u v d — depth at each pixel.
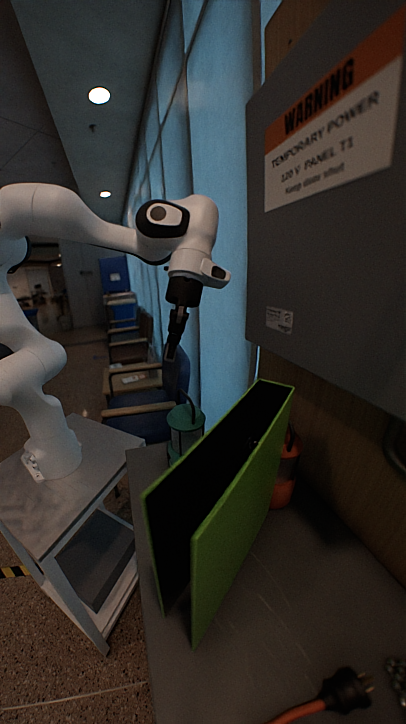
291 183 0.295
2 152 2.857
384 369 0.217
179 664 0.255
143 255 0.542
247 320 0.481
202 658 0.258
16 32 1.367
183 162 1.162
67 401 2.597
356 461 0.366
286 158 0.292
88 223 0.493
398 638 0.239
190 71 0.873
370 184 0.198
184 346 1.769
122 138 2.168
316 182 0.256
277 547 0.379
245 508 0.259
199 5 0.695
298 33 0.317
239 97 0.620
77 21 0.991
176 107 1.102
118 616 0.743
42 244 10.165
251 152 0.361
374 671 0.218
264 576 0.340
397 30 0.143
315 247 0.280
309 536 0.386
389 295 0.202
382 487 0.321
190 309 1.488
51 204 0.419
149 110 1.613
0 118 2.214
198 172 1.011
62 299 17.952
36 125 2.442
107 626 0.705
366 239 0.214
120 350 2.698
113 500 1.357
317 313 0.297
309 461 0.485
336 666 0.229
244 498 0.241
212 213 0.431
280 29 0.346
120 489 1.432
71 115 1.725
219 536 0.202
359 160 0.202
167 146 1.363
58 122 1.788
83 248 5.859
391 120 0.167
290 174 0.292
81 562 0.831
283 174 0.305
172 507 0.239
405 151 0.163
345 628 0.261
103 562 0.827
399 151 0.168
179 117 1.091
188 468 0.247
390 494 0.308
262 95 0.305
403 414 0.202
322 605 0.290
